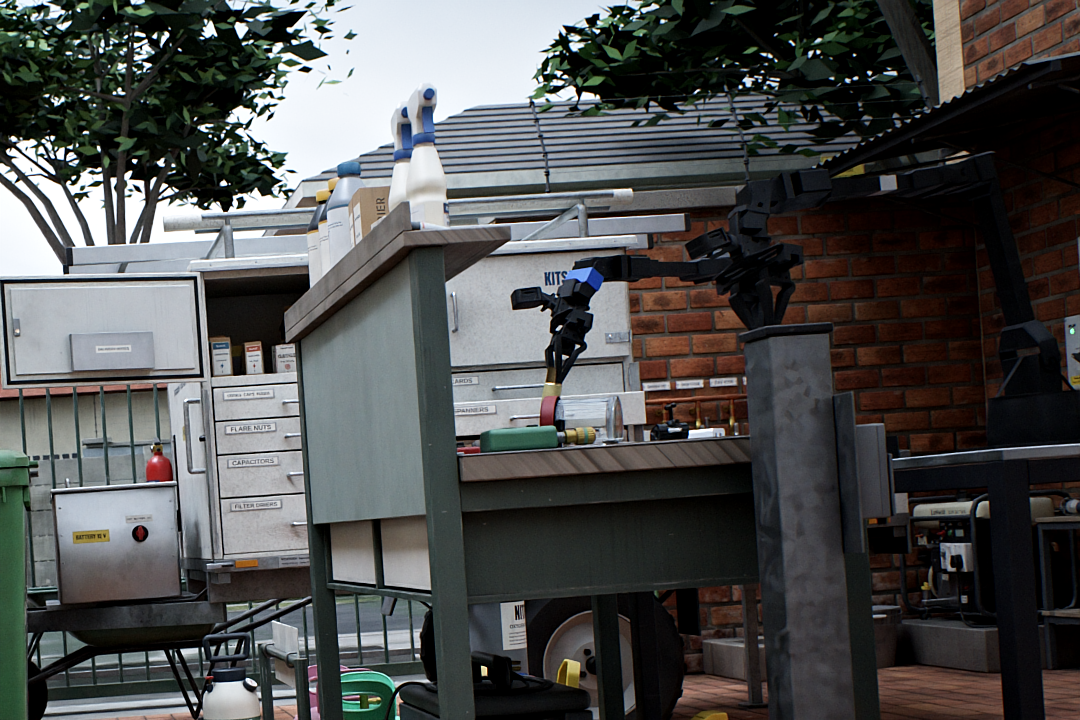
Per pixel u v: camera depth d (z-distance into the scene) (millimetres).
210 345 5561
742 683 7355
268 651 3861
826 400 2193
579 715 2959
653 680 3377
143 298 5223
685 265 3071
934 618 7869
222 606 5568
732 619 7887
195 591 6364
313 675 3957
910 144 7574
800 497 2190
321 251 3178
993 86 6416
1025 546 2319
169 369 5247
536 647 5407
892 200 7822
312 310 3062
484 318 5372
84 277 5175
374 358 2644
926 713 5973
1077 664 7111
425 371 2305
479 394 5391
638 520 2361
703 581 2366
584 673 5437
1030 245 7531
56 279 5145
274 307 5969
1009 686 2333
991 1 7702
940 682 6886
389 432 2571
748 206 2508
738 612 7889
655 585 2362
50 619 5736
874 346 7938
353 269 2653
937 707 6119
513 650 3840
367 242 2532
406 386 2434
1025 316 2572
